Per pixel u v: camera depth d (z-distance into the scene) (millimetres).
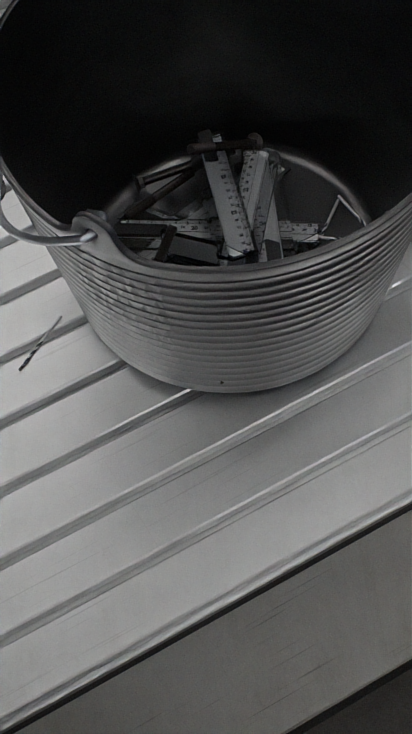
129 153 1052
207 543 899
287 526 904
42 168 940
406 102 941
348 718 1575
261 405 958
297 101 1038
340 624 1399
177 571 888
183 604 875
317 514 908
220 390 946
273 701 1356
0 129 855
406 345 984
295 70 1016
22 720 852
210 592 879
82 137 996
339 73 994
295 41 995
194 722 1346
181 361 901
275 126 1066
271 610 1410
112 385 972
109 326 905
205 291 779
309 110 1038
